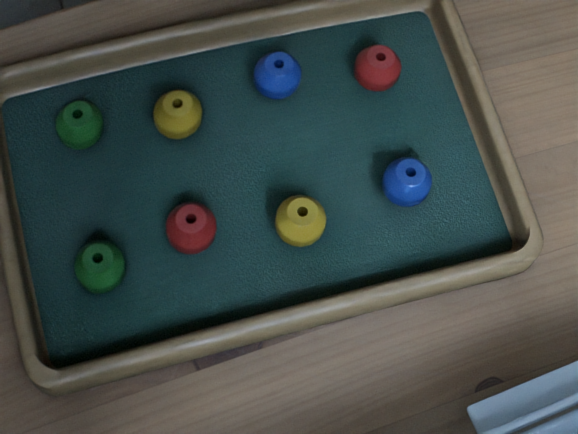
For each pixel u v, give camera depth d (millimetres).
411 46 454
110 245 379
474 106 446
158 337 390
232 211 412
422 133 444
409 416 416
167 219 391
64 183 396
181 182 409
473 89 444
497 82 469
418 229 431
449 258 431
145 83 417
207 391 398
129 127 410
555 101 475
